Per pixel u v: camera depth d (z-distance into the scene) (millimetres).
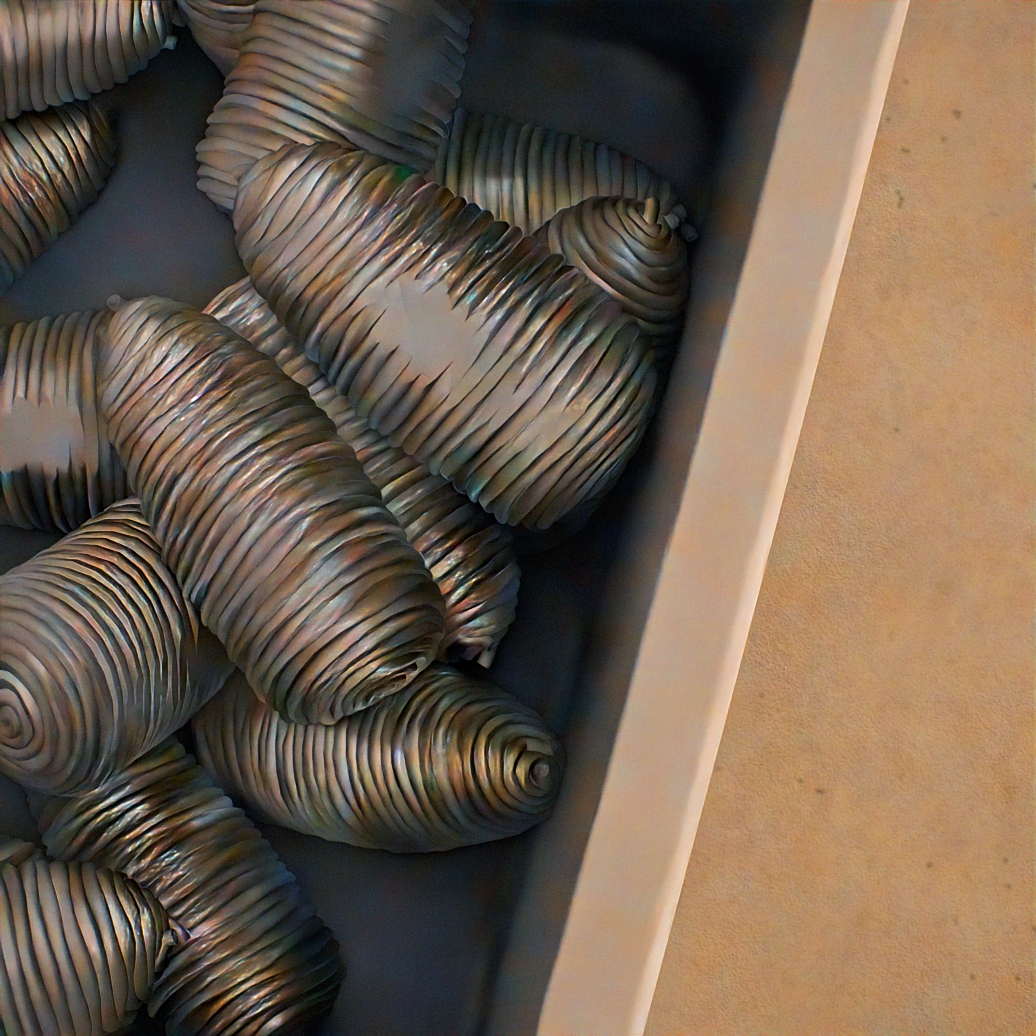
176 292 602
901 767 675
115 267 603
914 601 685
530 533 558
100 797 527
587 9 604
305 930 529
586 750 425
